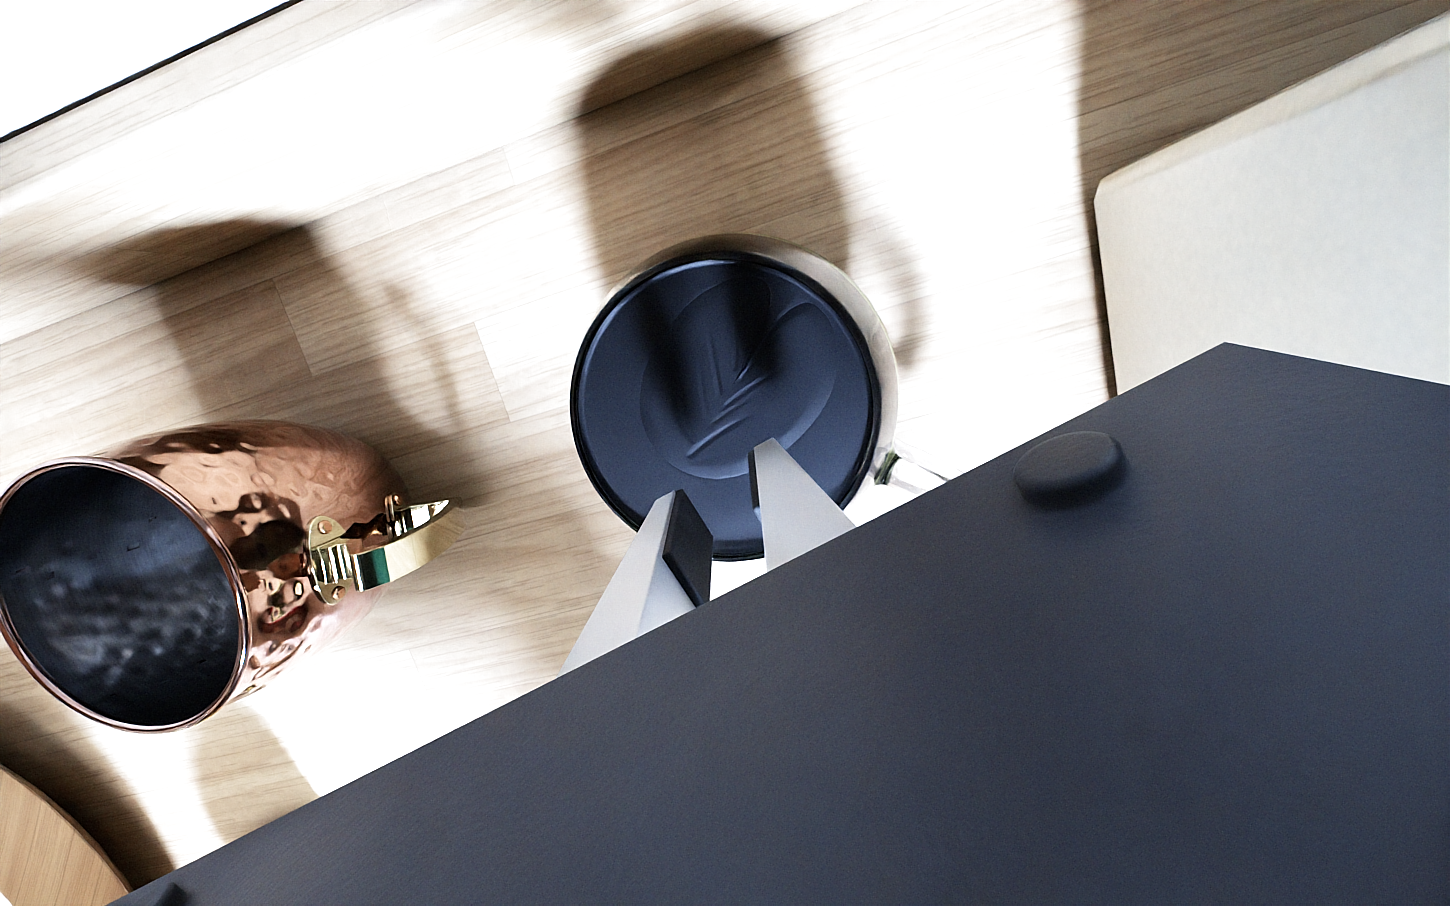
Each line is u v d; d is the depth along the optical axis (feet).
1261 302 0.468
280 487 0.654
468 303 0.827
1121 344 0.676
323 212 0.805
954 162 0.718
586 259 0.795
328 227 0.830
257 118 0.558
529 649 0.921
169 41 0.520
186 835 1.084
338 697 0.983
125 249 0.737
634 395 0.540
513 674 0.933
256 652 0.617
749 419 0.530
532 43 0.572
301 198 0.745
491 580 0.906
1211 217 0.501
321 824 0.165
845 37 0.707
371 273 0.836
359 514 0.730
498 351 0.835
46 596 0.672
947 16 0.690
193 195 0.660
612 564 0.876
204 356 0.893
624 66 0.666
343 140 0.641
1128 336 0.659
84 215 0.633
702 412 0.534
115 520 0.741
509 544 0.890
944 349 0.761
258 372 0.887
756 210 0.757
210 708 0.614
